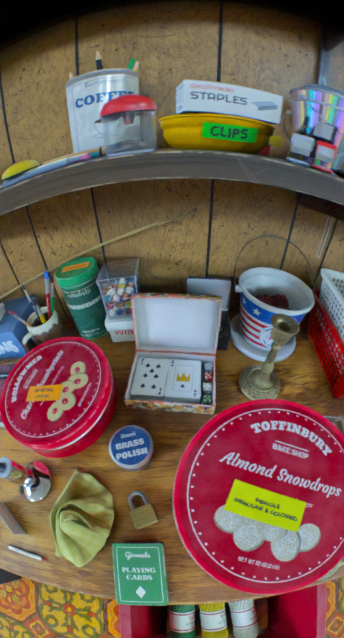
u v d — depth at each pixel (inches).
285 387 19.00
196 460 10.24
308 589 16.74
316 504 9.03
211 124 4.94
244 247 17.73
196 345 19.46
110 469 15.22
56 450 14.26
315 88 3.69
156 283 20.96
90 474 14.47
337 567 10.81
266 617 19.26
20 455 15.22
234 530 8.60
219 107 4.27
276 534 8.43
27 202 4.25
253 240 17.08
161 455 15.90
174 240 17.23
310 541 8.13
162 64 4.50
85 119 5.68
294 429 11.04
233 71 4.95
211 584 11.31
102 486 14.14
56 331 19.36
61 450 14.48
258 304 16.20
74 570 11.24
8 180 4.67
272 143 7.81
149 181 12.68
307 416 11.42
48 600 25.26
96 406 14.64
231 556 8.00
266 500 9.24
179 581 11.41
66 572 11.08
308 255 17.75
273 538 8.34
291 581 7.21
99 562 11.76
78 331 22.20
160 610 24.04
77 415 14.28
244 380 18.57
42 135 7.65
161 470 15.34
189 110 4.33
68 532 11.08
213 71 5.07
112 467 15.31
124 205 14.19
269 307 15.81
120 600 9.74
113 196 13.40
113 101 2.71
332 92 3.45
